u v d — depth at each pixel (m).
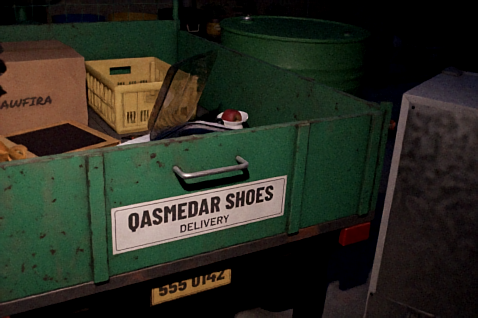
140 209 1.051
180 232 1.119
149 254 1.100
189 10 4.221
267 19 2.339
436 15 5.444
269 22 2.256
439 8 5.421
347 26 2.285
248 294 1.921
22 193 0.921
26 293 0.991
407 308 1.539
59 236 0.984
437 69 5.740
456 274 1.427
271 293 1.777
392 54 5.335
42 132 1.614
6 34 1.941
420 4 5.670
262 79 1.759
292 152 1.196
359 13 5.022
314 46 1.884
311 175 1.250
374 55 4.939
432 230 1.432
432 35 6.084
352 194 1.345
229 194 1.148
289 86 1.637
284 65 1.912
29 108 1.697
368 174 1.332
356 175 1.328
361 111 1.383
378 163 1.356
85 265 1.033
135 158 1.007
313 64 1.909
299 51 1.888
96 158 0.956
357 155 1.304
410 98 1.368
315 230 1.326
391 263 1.531
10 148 1.427
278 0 4.958
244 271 1.947
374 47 4.923
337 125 1.236
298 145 1.183
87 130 1.649
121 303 1.884
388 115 1.313
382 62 4.864
